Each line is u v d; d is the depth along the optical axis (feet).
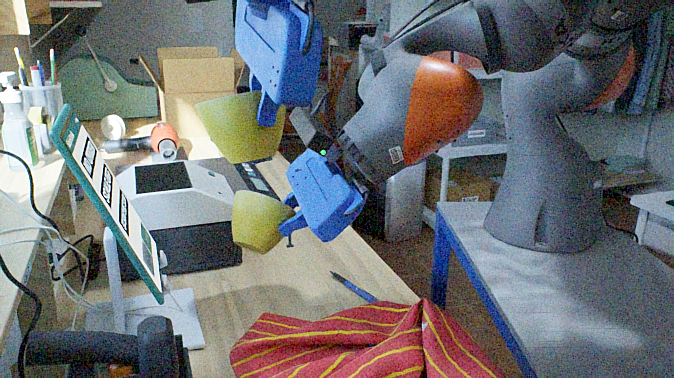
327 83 28.388
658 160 12.222
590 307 3.180
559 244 3.829
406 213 10.367
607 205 12.518
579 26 2.418
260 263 3.268
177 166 3.494
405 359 2.246
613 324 3.020
